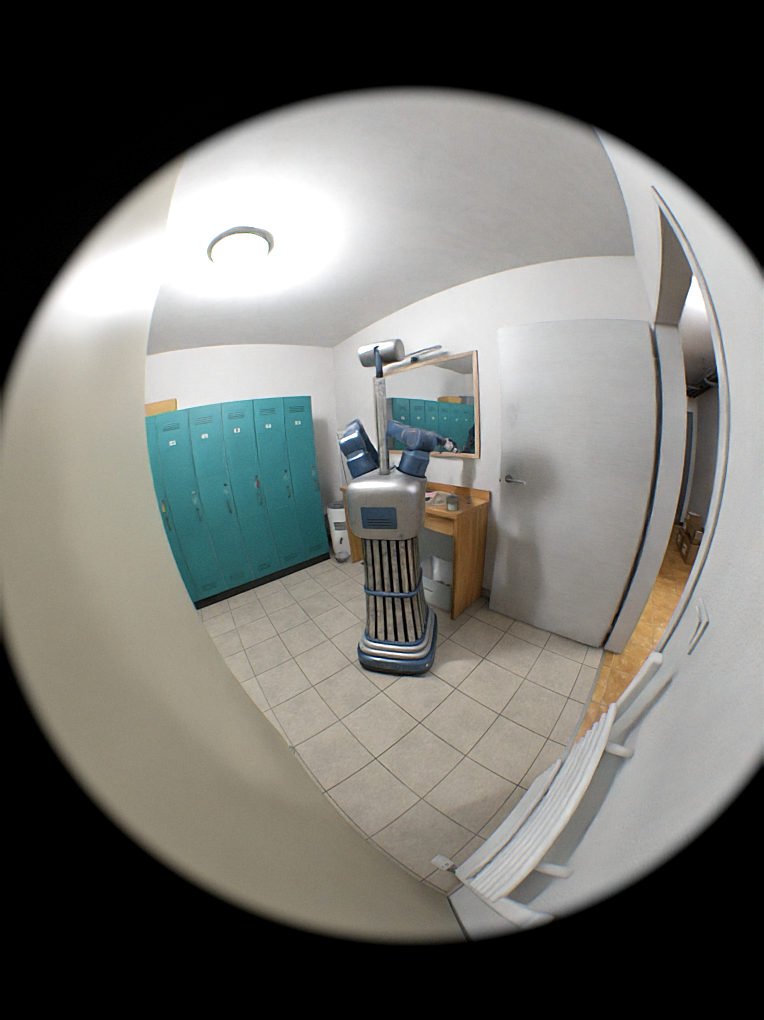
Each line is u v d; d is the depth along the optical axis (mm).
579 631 1399
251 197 313
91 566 105
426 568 2272
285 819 171
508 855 156
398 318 1911
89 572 99
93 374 99
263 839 84
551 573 1478
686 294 314
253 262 745
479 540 1835
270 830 112
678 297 364
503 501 1600
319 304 1573
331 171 308
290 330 1964
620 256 605
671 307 454
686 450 2632
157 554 347
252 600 2037
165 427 1351
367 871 148
